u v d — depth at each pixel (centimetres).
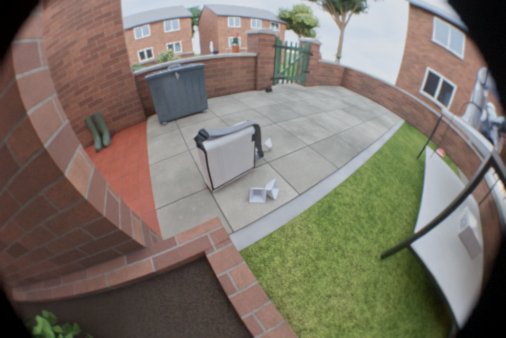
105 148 129.5
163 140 131.6
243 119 156.0
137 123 163.1
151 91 123.7
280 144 123.9
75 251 26.8
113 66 103.1
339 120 165.5
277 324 29.3
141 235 45.9
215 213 80.0
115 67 105.3
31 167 10.5
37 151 10.8
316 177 97.8
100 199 29.0
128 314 29.4
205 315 34.3
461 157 98.9
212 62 173.6
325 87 297.9
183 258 43.4
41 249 16.5
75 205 21.6
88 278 30.9
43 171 13.1
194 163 108.0
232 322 33.1
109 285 32.0
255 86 231.6
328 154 115.6
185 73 130.1
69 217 21.5
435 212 44.7
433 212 45.2
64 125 18.3
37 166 11.7
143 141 132.7
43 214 15.5
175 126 150.0
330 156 113.8
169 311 33.7
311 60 237.0
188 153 116.4
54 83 62.7
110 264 37.6
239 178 97.6
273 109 176.9
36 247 14.7
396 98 218.2
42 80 8.3
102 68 96.2
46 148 12.3
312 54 223.9
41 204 14.5
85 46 66.1
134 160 112.4
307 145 123.7
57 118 15.5
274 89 246.0
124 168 105.6
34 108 8.0
